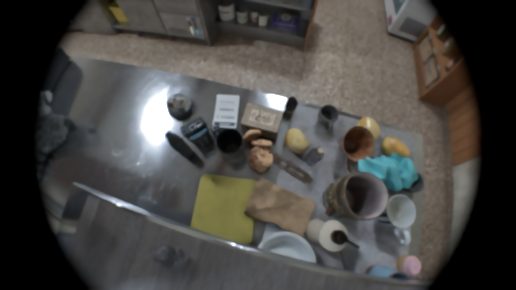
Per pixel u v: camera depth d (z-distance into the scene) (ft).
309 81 5.905
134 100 2.224
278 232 1.742
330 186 1.637
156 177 1.910
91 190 1.348
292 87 5.822
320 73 6.018
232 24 6.047
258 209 1.733
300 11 5.941
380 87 5.875
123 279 1.126
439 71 4.877
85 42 6.650
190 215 1.790
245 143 2.042
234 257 1.198
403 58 6.355
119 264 1.159
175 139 1.560
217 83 2.305
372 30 6.810
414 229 1.737
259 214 1.719
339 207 1.415
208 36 6.012
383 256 1.657
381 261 1.642
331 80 5.929
